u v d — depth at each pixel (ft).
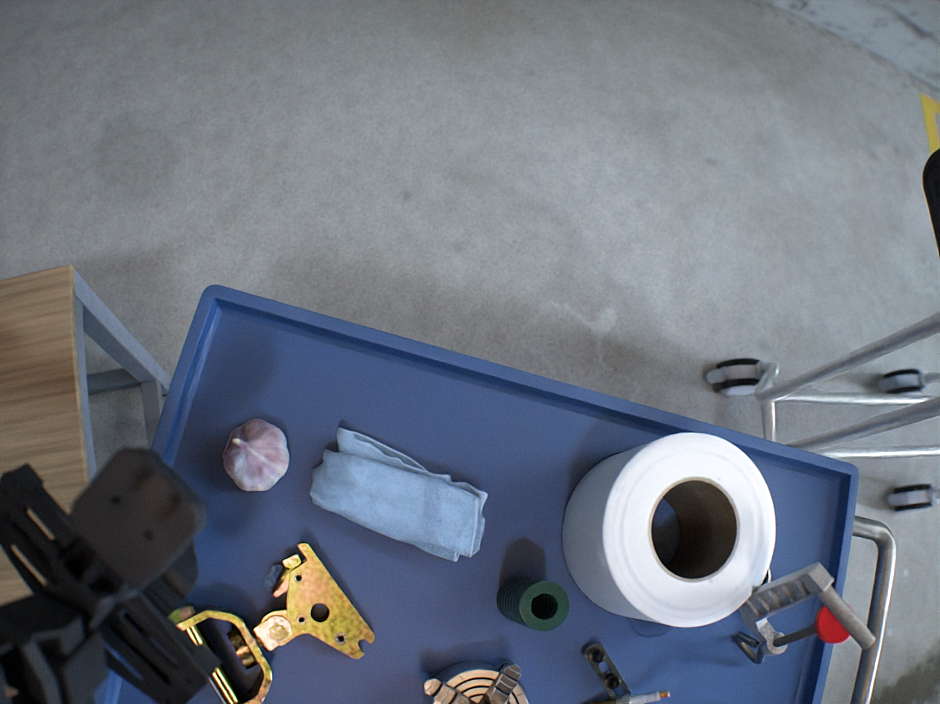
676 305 5.291
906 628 5.010
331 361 2.026
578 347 5.044
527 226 5.210
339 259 4.866
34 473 1.070
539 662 1.918
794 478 2.223
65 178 4.603
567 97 5.598
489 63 5.542
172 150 4.826
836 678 4.782
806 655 2.072
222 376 1.952
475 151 5.292
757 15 6.413
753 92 6.071
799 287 5.585
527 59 5.628
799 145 6.018
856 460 5.289
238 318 2.003
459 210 5.137
